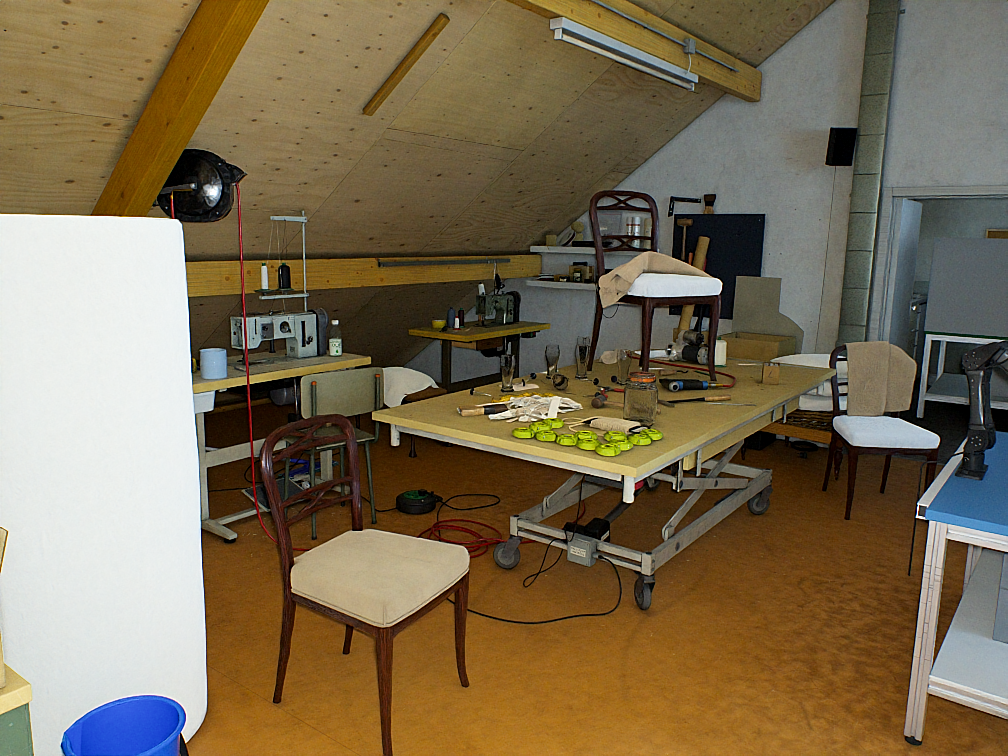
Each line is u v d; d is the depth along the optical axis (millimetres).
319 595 2252
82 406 1901
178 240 2100
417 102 3908
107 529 1980
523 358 7086
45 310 1842
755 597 3232
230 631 2886
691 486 3295
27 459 1899
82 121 2961
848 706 2489
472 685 2568
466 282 6651
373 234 4991
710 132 5783
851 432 4102
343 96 3581
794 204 5489
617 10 3787
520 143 4838
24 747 1262
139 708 2025
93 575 1980
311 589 2270
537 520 3544
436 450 5330
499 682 2588
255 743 2260
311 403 3622
